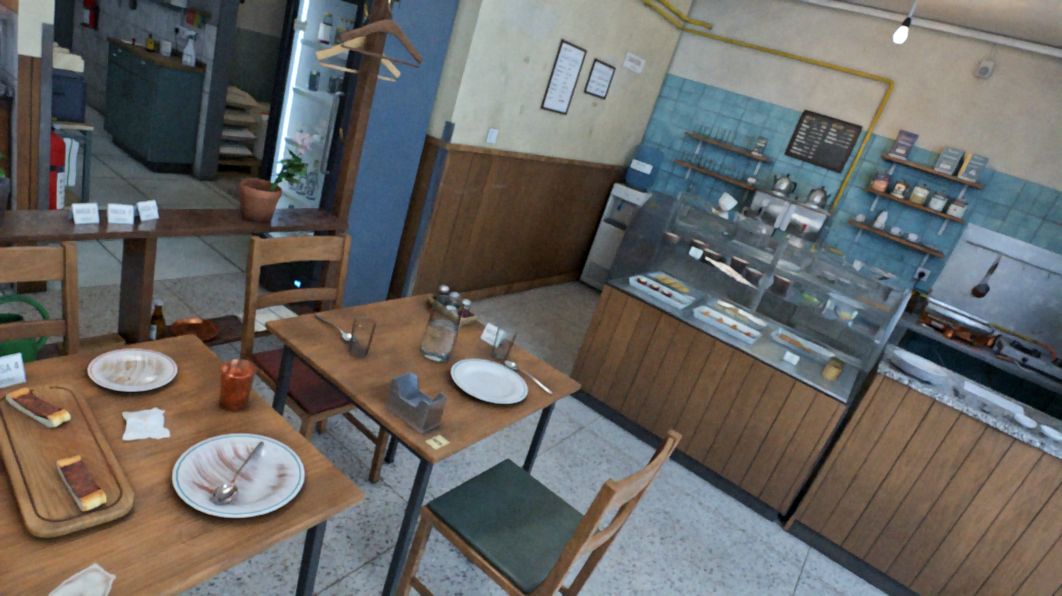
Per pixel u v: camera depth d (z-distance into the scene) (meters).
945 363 4.247
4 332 1.467
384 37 2.333
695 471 3.044
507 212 4.177
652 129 5.308
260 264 1.972
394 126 3.168
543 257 4.892
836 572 2.628
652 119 5.296
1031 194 3.844
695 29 4.978
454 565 2.032
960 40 3.958
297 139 2.123
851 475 2.589
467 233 3.916
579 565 2.209
